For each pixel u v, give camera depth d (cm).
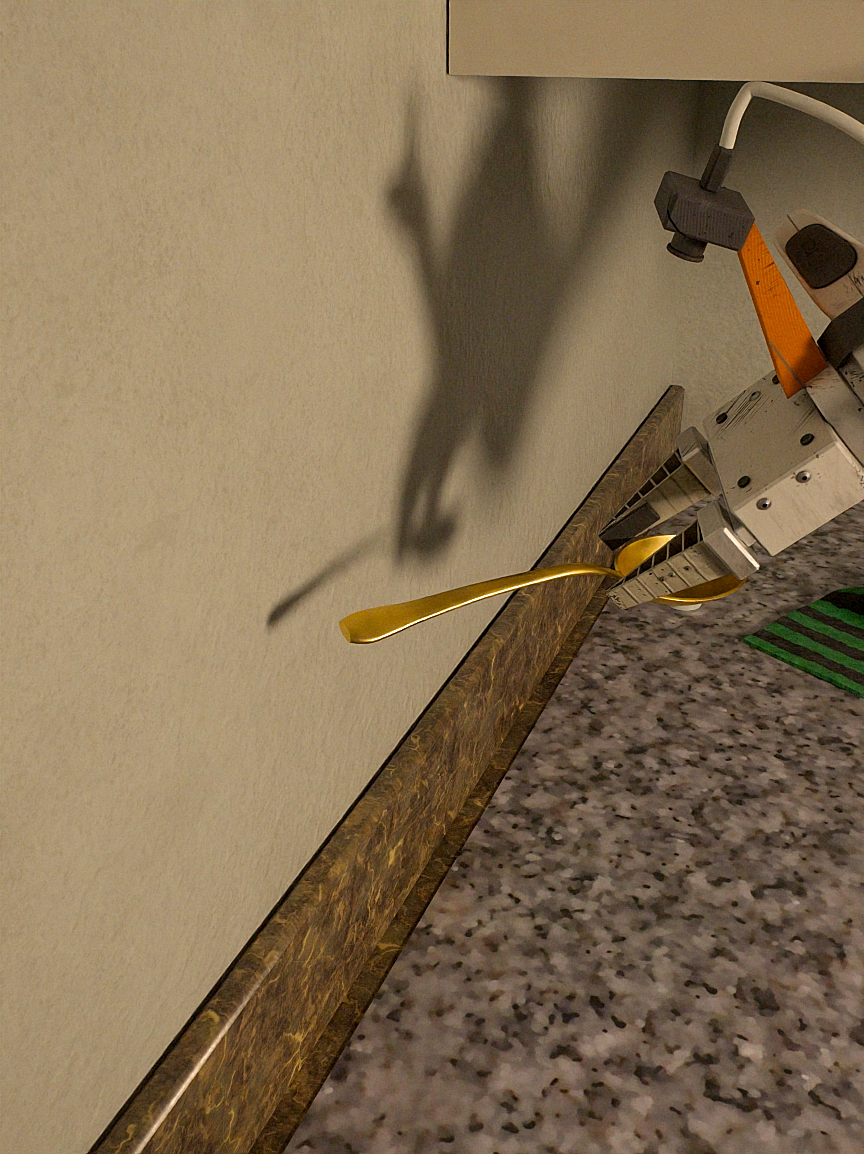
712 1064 62.6
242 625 51.5
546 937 71.2
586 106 87.4
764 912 73.1
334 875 62.1
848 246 50.9
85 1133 46.6
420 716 76.2
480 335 74.2
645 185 110.4
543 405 90.7
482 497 80.3
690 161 129.0
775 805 82.8
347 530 60.2
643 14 56.8
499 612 89.2
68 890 42.6
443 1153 57.8
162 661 45.9
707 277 135.0
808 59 54.9
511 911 73.2
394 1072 62.2
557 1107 60.2
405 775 70.1
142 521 43.0
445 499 73.4
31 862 40.3
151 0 38.3
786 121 124.9
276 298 49.3
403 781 69.7
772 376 57.4
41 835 40.6
